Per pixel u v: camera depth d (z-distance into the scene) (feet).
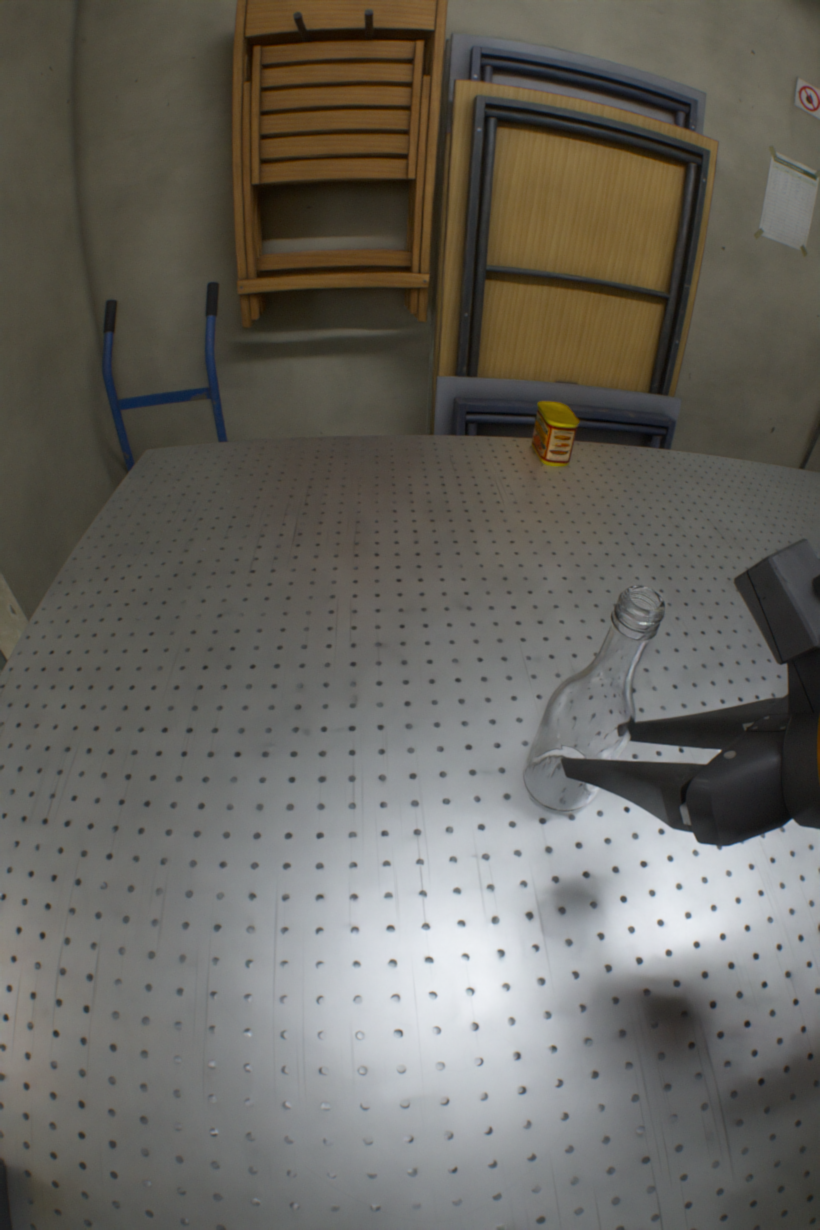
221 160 2.827
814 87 2.178
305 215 3.328
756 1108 0.691
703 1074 0.781
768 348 4.454
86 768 1.252
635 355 3.878
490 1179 0.636
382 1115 0.739
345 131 2.648
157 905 1.017
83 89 1.940
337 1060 0.821
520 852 1.214
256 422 4.657
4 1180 0.372
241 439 4.759
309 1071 0.795
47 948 0.869
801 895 1.090
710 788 0.625
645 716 1.536
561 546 2.168
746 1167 0.580
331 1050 0.836
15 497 2.826
